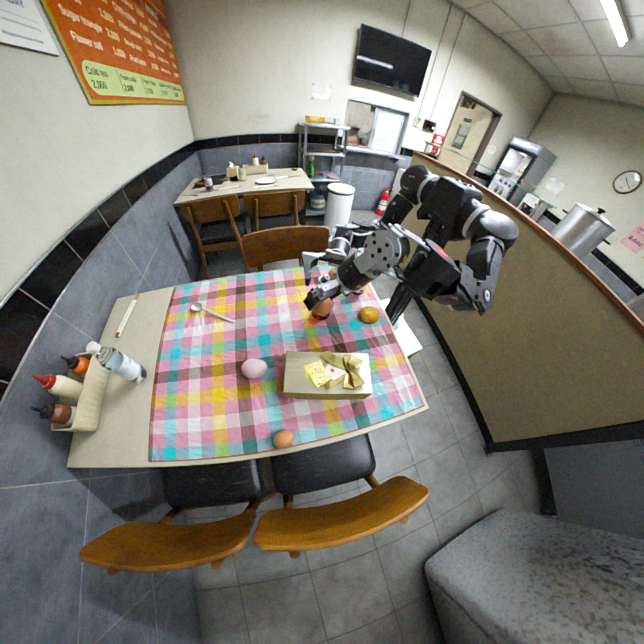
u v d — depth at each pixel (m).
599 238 0.501
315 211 2.419
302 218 1.736
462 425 1.185
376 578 0.635
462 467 1.011
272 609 0.512
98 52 0.320
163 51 0.693
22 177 0.235
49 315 0.344
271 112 1.534
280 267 1.916
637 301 0.359
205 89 1.165
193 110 1.283
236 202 1.230
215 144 1.641
